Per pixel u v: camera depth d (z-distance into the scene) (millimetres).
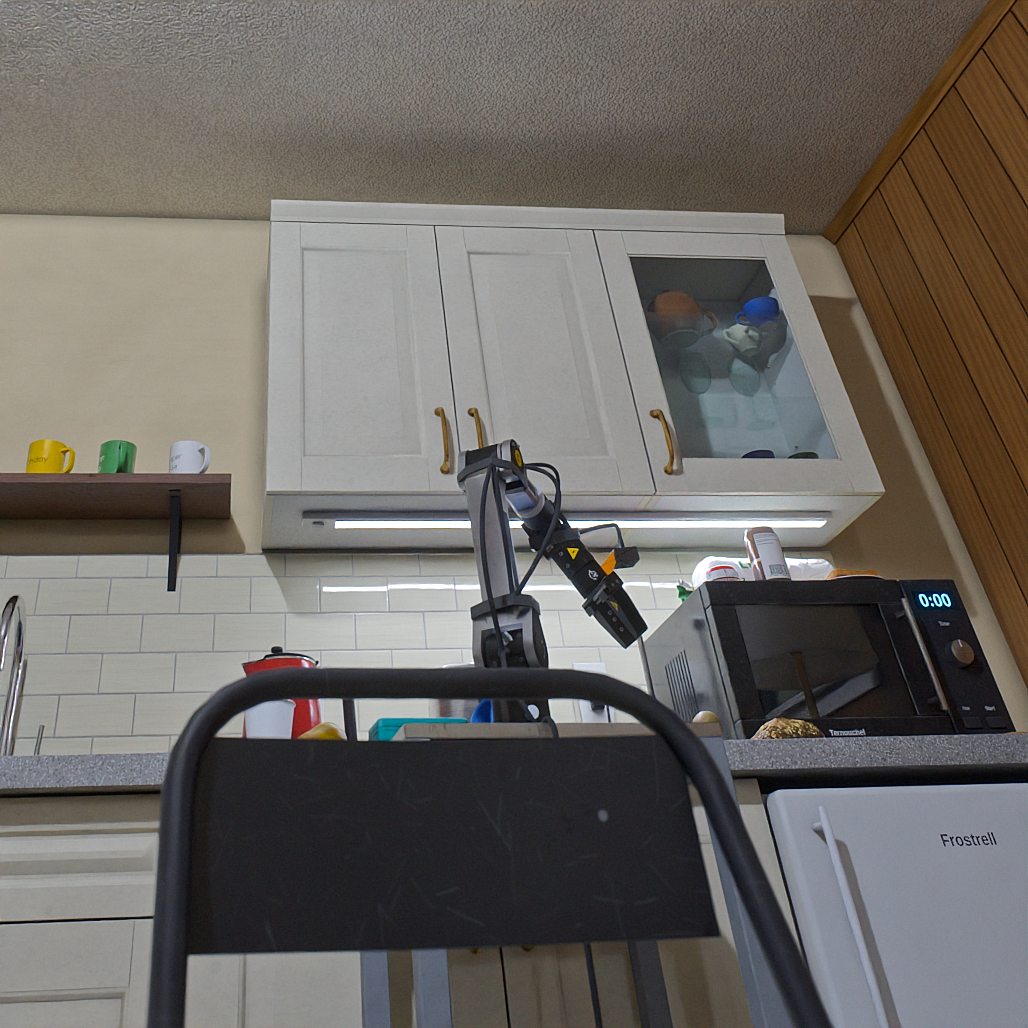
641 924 700
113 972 1357
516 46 2462
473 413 2217
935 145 2632
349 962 1388
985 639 2326
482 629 1467
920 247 2676
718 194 2919
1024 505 2290
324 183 2815
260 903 673
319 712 1863
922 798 1548
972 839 1518
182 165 2737
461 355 2328
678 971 1414
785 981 627
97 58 2439
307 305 2388
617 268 2534
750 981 1110
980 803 1551
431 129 2669
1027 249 2308
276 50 2442
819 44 2496
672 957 1424
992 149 2429
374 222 2559
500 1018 1362
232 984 1360
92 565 2245
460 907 699
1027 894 1478
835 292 2947
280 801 714
